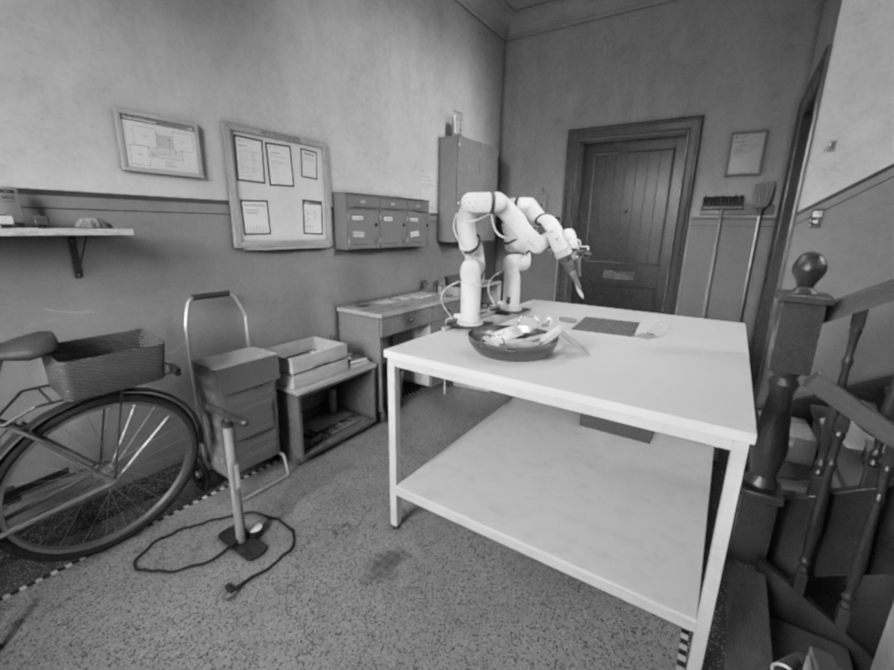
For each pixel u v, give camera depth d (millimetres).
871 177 2201
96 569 1656
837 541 1650
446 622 1459
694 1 3349
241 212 2241
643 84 3649
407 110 3201
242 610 1491
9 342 1329
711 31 3328
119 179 1793
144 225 1892
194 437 1926
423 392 3472
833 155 2266
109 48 1701
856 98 2177
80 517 1849
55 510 1518
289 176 2444
